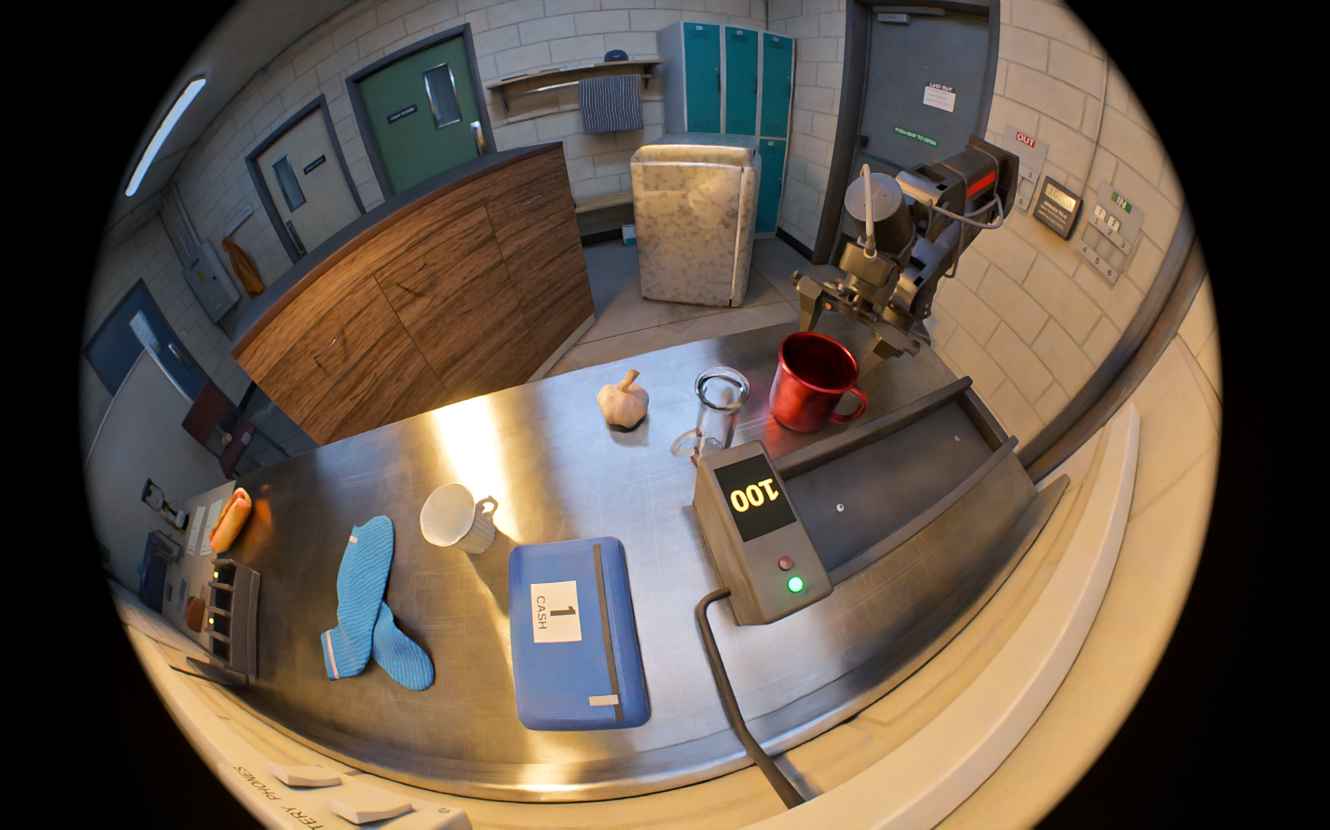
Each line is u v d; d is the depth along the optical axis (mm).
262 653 140
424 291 900
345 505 305
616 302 2082
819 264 2320
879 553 209
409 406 985
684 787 112
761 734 139
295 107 794
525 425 374
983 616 134
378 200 1756
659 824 77
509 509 307
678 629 230
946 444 295
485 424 378
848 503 273
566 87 1656
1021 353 874
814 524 265
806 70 1417
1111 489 62
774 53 1370
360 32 671
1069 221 408
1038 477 315
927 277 311
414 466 343
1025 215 634
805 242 2337
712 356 426
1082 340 524
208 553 301
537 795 103
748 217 1469
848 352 307
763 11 1308
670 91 1727
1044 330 720
